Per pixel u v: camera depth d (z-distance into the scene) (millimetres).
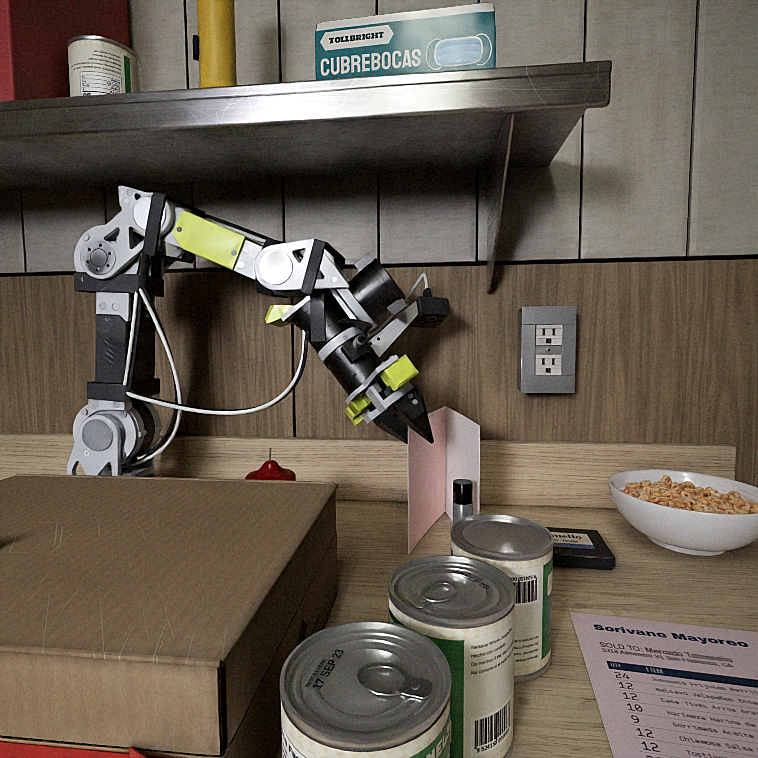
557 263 681
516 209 674
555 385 644
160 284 577
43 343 770
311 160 631
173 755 210
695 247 652
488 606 272
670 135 645
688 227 657
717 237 648
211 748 207
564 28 649
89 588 260
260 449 718
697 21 635
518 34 656
